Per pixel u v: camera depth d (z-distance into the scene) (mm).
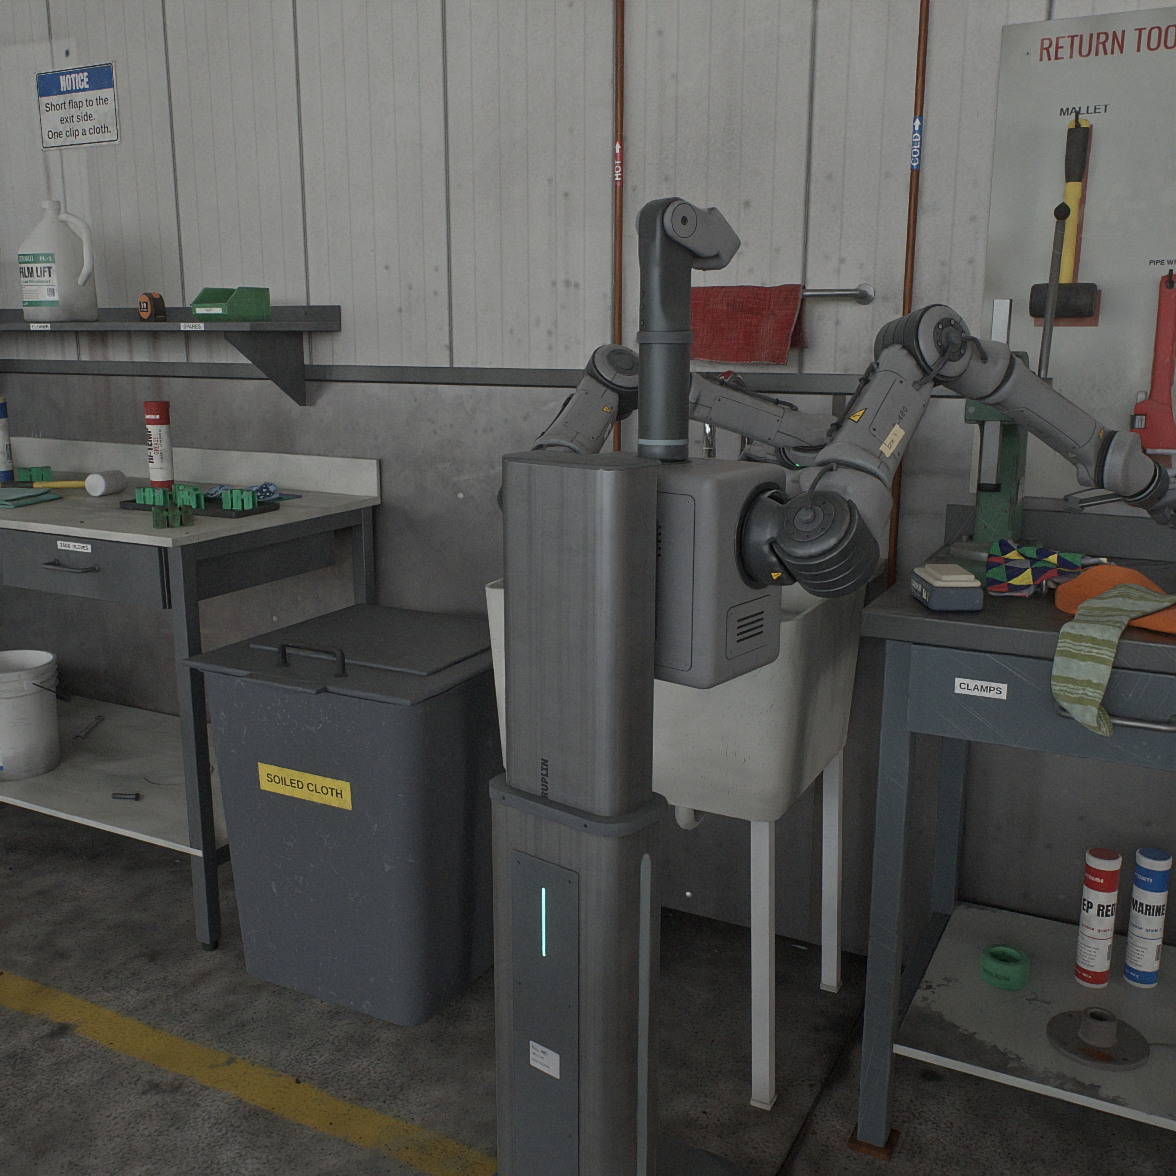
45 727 2853
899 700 1732
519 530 1293
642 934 1324
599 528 1221
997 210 2056
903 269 2180
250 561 2550
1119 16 1916
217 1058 2136
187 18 2845
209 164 2899
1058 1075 1773
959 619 1638
